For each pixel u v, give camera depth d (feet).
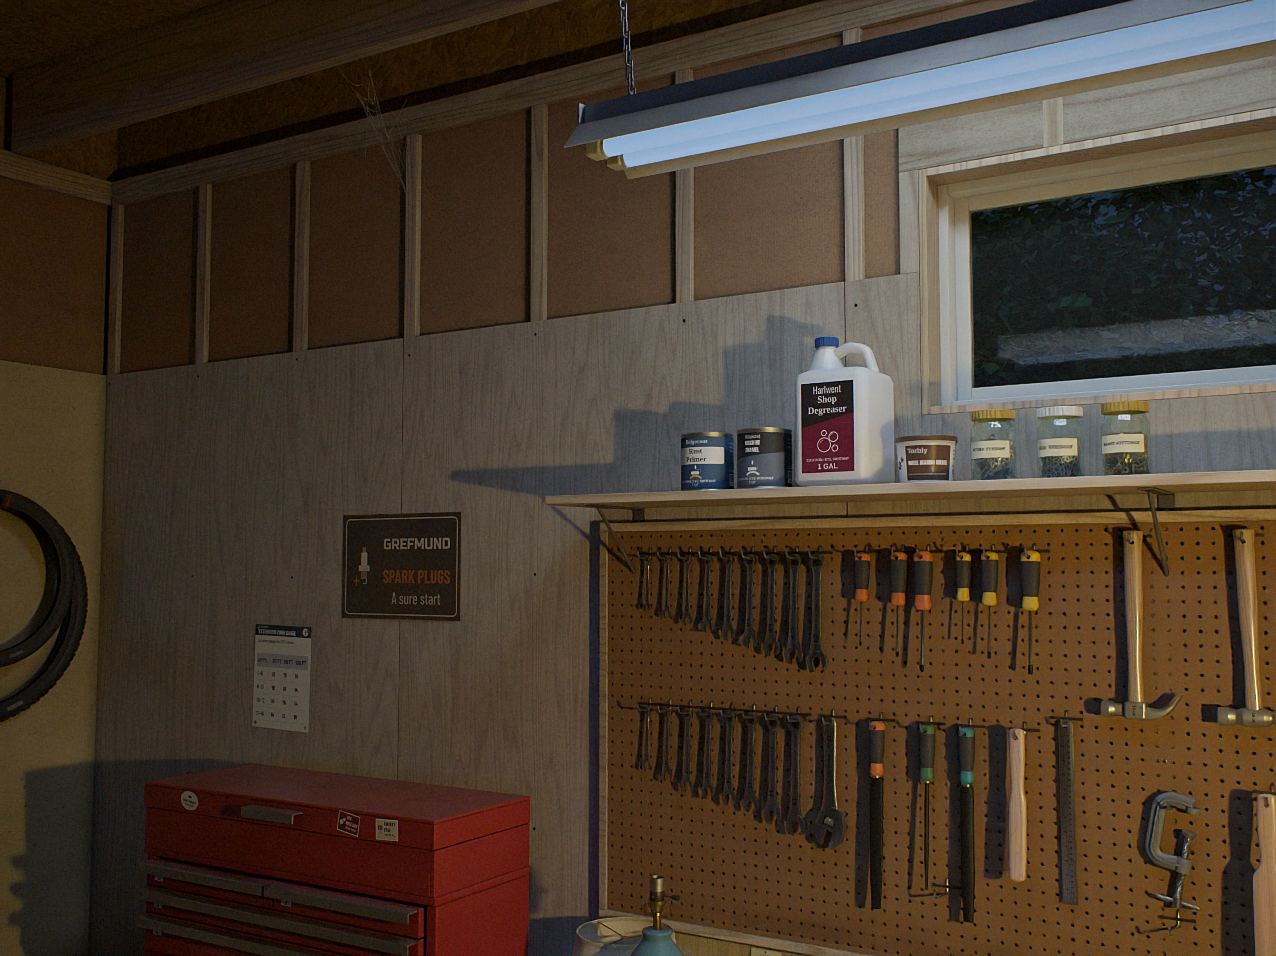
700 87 5.542
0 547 11.718
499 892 8.810
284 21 10.047
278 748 11.123
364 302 10.975
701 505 8.864
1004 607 7.749
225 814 9.304
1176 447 7.357
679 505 8.863
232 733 11.445
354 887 8.605
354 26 9.628
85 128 11.358
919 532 8.063
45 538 12.102
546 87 9.978
